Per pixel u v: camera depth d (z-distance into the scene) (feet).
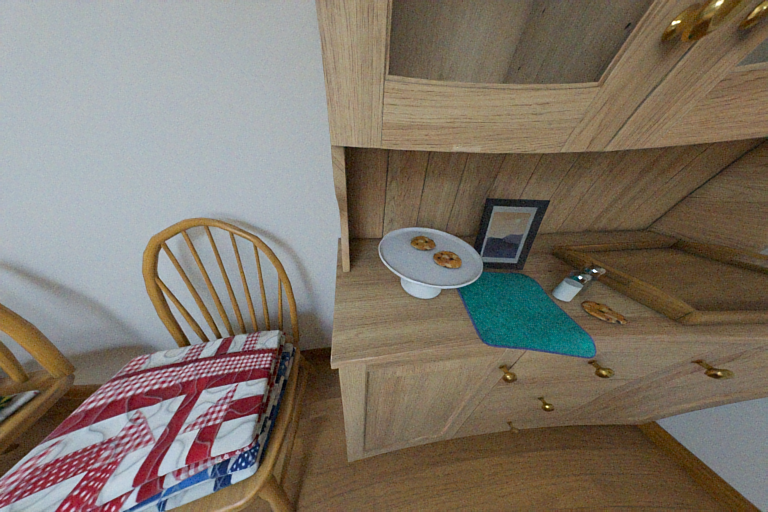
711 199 2.635
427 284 1.221
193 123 1.630
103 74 1.484
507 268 1.996
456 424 2.492
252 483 1.672
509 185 2.247
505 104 0.897
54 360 2.216
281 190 1.986
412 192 2.106
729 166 2.572
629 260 2.253
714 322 1.631
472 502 2.658
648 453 3.306
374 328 1.348
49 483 1.416
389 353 1.212
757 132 1.203
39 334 2.122
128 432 1.551
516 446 3.082
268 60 1.491
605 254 2.330
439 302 1.583
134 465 1.431
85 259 2.137
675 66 0.960
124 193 1.849
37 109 1.562
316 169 1.923
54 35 1.411
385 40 0.726
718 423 2.979
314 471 2.729
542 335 1.390
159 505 1.567
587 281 1.557
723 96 1.068
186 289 2.496
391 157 1.870
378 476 2.721
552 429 3.298
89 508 1.376
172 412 1.599
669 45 0.912
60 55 1.447
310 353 3.712
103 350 2.841
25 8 1.371
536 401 2.354
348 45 0.717
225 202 1.978
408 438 2.530
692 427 3.133
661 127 1.093
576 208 2.596
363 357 1.182
